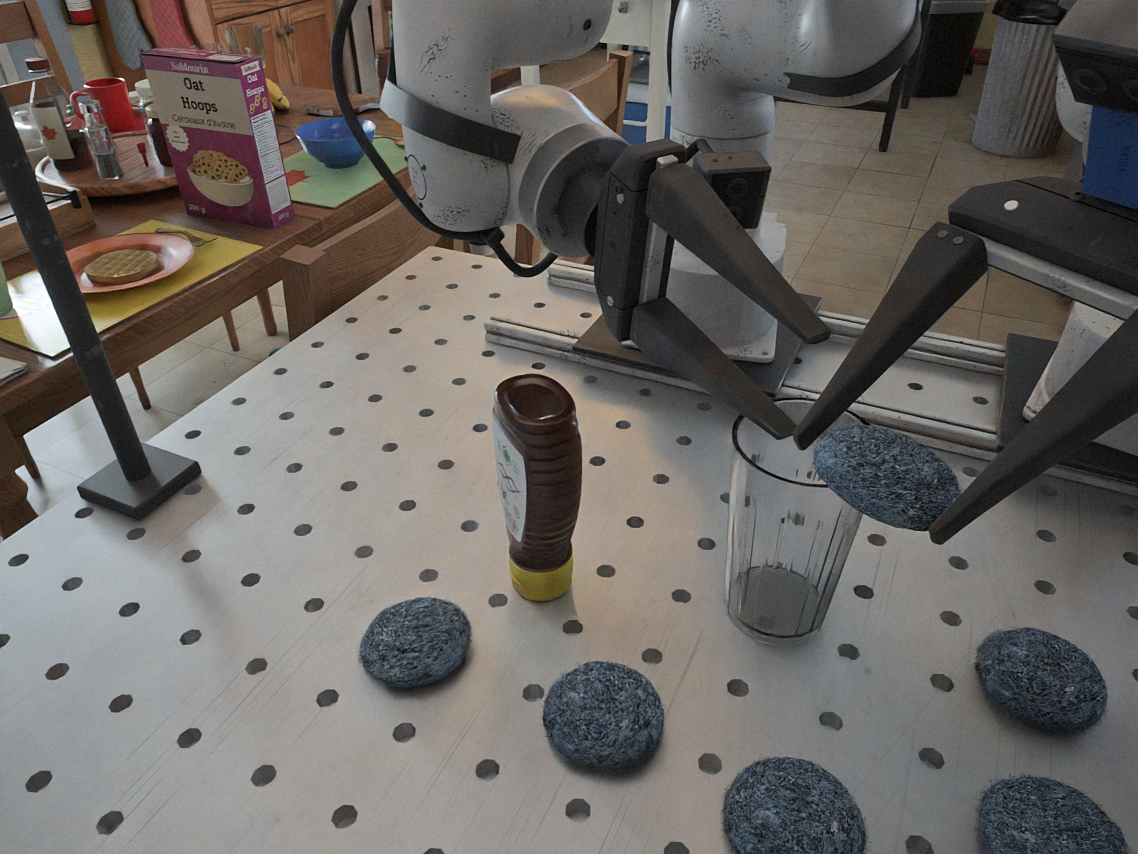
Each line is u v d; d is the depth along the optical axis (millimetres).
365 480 618
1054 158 3878
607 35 2801
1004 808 391
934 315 372
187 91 1324
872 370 366
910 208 3412
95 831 406
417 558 553
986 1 4444
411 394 710
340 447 651
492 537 568
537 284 874
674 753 436
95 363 546
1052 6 3495
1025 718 442
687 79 609
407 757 436
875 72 523
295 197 1522
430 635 471
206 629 506
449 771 429
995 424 665
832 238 3182
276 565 549
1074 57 294
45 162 1594
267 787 423
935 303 367
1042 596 519
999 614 508
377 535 571
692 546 559
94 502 599
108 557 557
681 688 468
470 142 462
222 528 578
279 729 450
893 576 534
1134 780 420
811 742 440
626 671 452
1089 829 377
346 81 3690
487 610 516
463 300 847
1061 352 621
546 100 503
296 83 3421
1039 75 3669
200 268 1285
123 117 1847
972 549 553
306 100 2063
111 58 3285
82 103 1611
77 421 2269
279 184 1402
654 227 439
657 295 474
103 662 487
